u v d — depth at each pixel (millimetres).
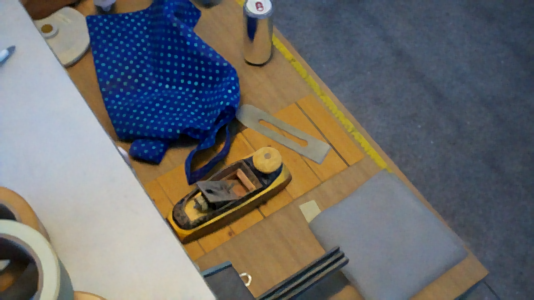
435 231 1147
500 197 2091
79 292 509
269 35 1237
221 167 1188
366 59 2338
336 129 1239
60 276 467
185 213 1084
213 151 1204
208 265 1098
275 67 1305
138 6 1366
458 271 1113
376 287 1093
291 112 1253
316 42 2365
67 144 626
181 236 1092
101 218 591
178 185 1167
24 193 600
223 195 1098
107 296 556
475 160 2154
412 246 1131
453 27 2429
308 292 1083
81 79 1270
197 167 1186
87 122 639
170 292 561
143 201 601
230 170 1135
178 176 1175
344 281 1095
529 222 2053
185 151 1203
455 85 2299
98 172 613
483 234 2026
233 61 1308
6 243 488
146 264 572
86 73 1278
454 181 2112
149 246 580
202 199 1085
